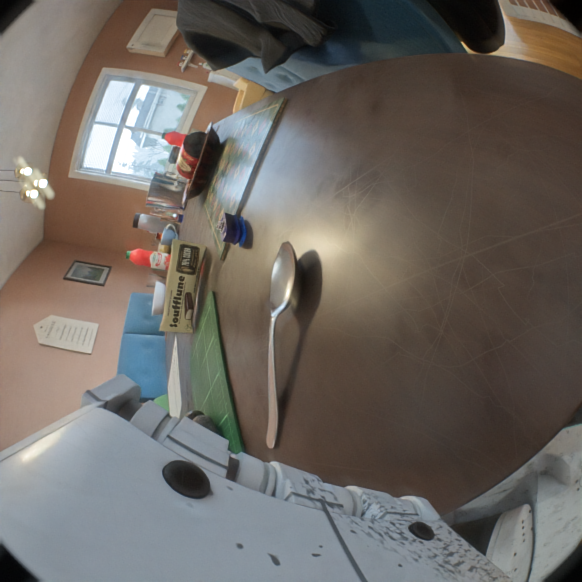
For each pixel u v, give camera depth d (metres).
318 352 0.128
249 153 0.286
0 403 0.526
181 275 0.396
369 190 0.112
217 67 0.390
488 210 0.062
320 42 0.227
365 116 0.118
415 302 0.085
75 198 1.838
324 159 0.149
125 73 1.344
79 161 1.656
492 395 0.053
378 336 0.097
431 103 0.080
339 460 0.099
